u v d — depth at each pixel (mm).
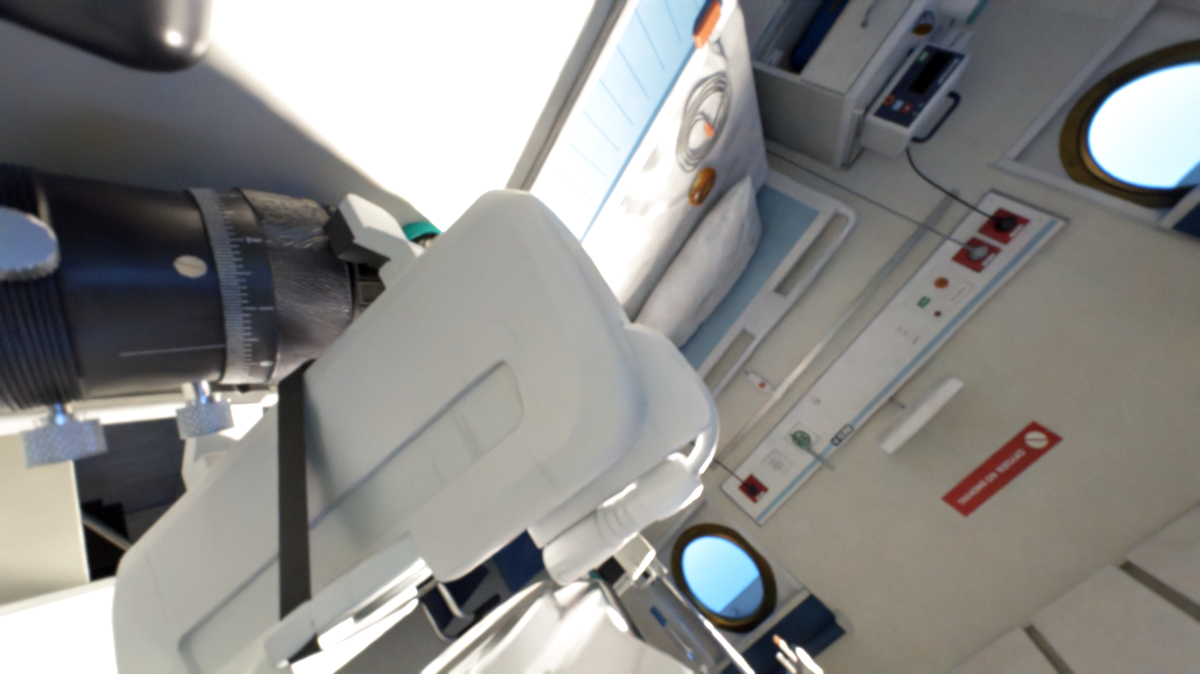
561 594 127
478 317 85
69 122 101
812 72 1000
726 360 1534
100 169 110
